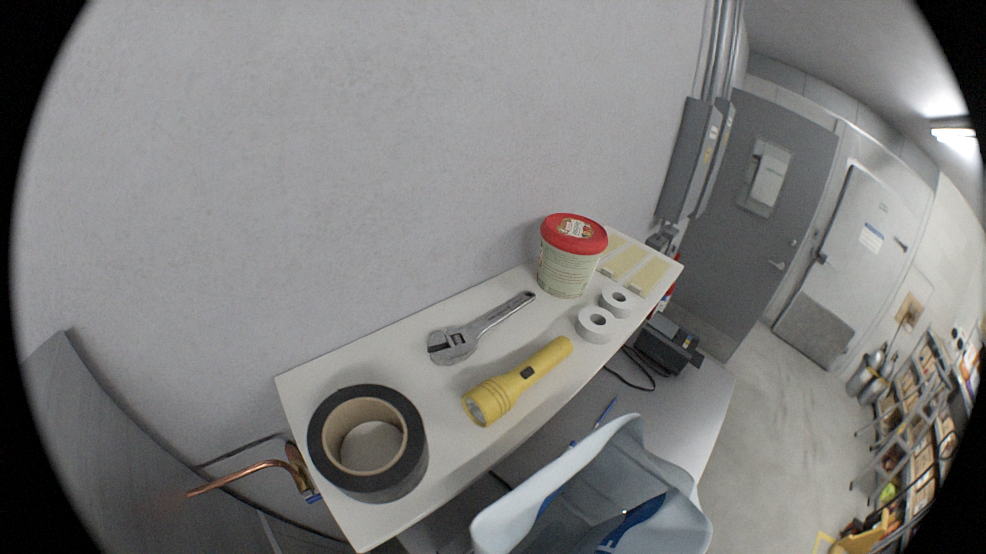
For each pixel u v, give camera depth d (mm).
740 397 1760
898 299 1082
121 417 102
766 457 1282
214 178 174
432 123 312
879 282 1265
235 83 150
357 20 193
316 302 311
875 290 1315
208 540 128
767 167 2024
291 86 189
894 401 907
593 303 501
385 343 381
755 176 2248
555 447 670
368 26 204
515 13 295
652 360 938
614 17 410
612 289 503
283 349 299
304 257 278
